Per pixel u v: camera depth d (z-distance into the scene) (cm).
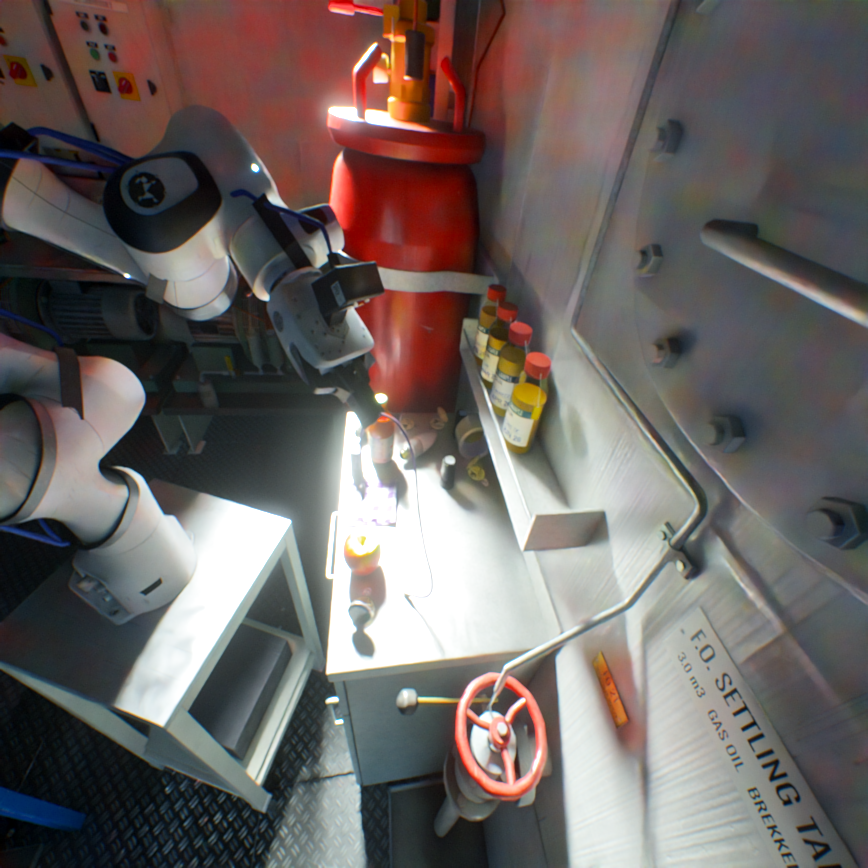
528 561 73.8
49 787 108.6
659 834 40.6
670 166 34.4
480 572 72.6
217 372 179.1
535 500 59.1
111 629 65.9
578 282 55.5
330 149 176.9
